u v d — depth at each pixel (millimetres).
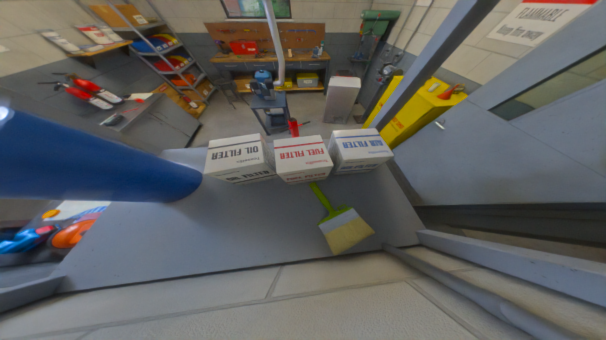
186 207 315
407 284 160
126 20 1554
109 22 1593
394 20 1693
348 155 259
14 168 134
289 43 2512
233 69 2414
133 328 136
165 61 1989
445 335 98
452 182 1009
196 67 2758
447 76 1227
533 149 634
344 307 135
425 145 1188
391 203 327
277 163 245
